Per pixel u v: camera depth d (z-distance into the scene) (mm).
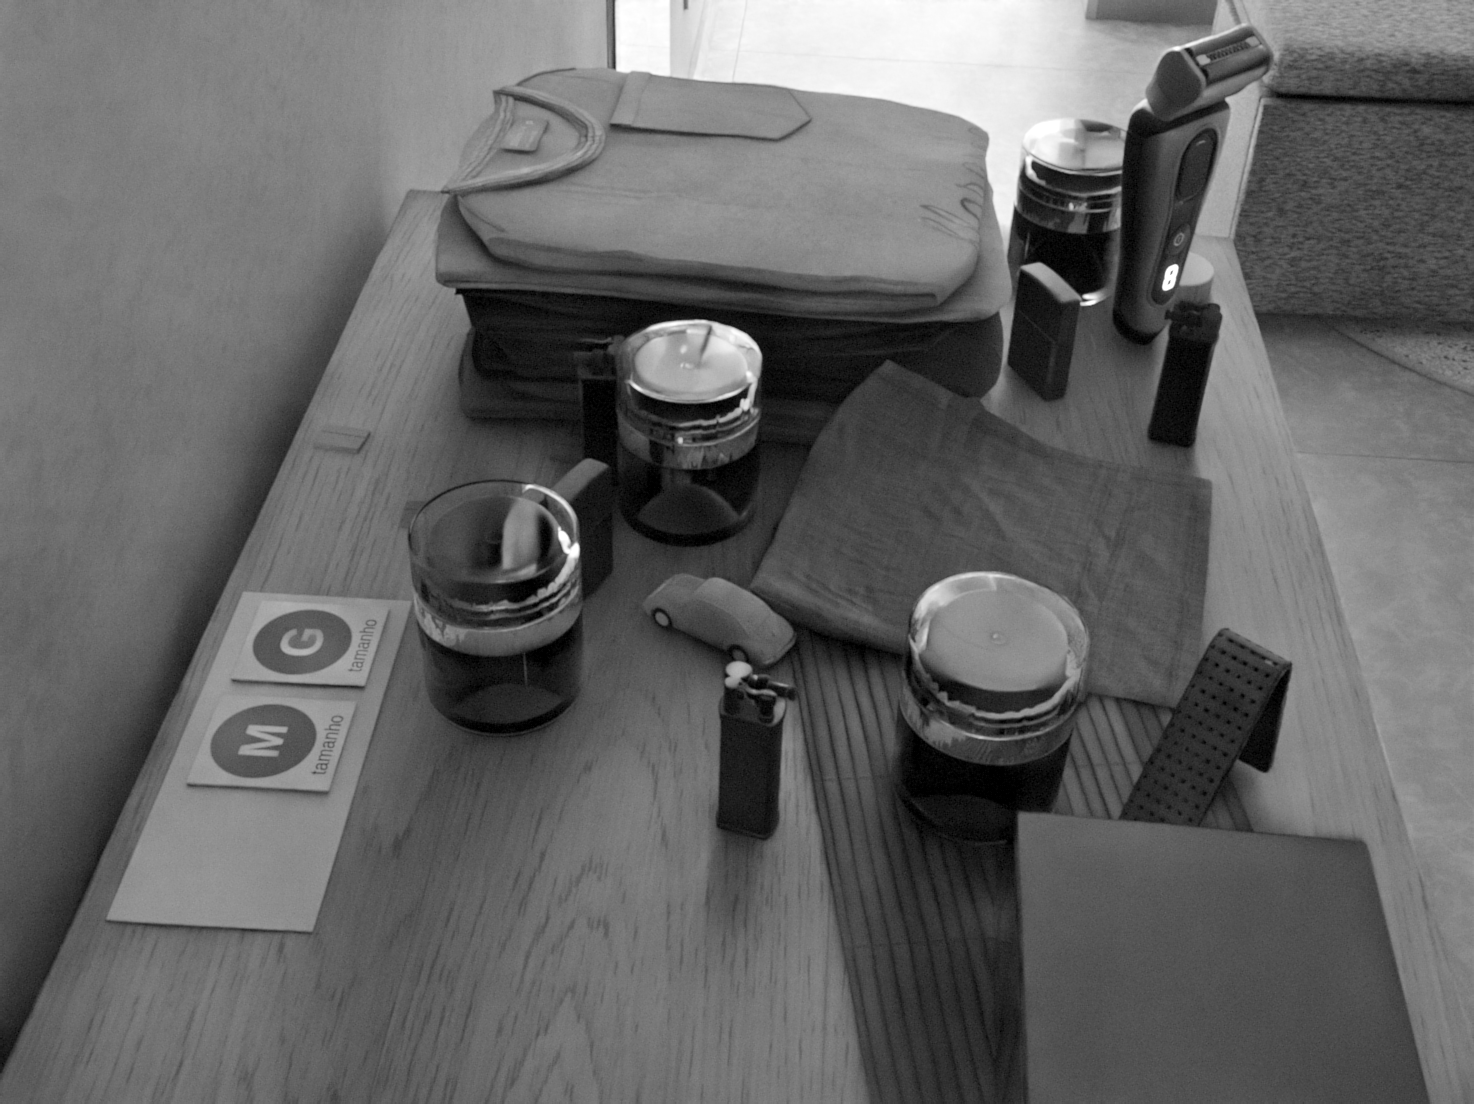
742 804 617
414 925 591
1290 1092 485
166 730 658
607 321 782
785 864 617
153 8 646
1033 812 563
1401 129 2359
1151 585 733
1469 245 2459
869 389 780
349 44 908
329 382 841
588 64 1788
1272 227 2463
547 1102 540
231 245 748
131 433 651
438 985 573
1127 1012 504
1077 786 646
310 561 737
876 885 607
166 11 659
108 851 612
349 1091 541
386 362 856
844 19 3435
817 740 660
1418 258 2477
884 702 677
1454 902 1750
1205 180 834
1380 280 2503
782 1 3496
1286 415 2411
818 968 582
